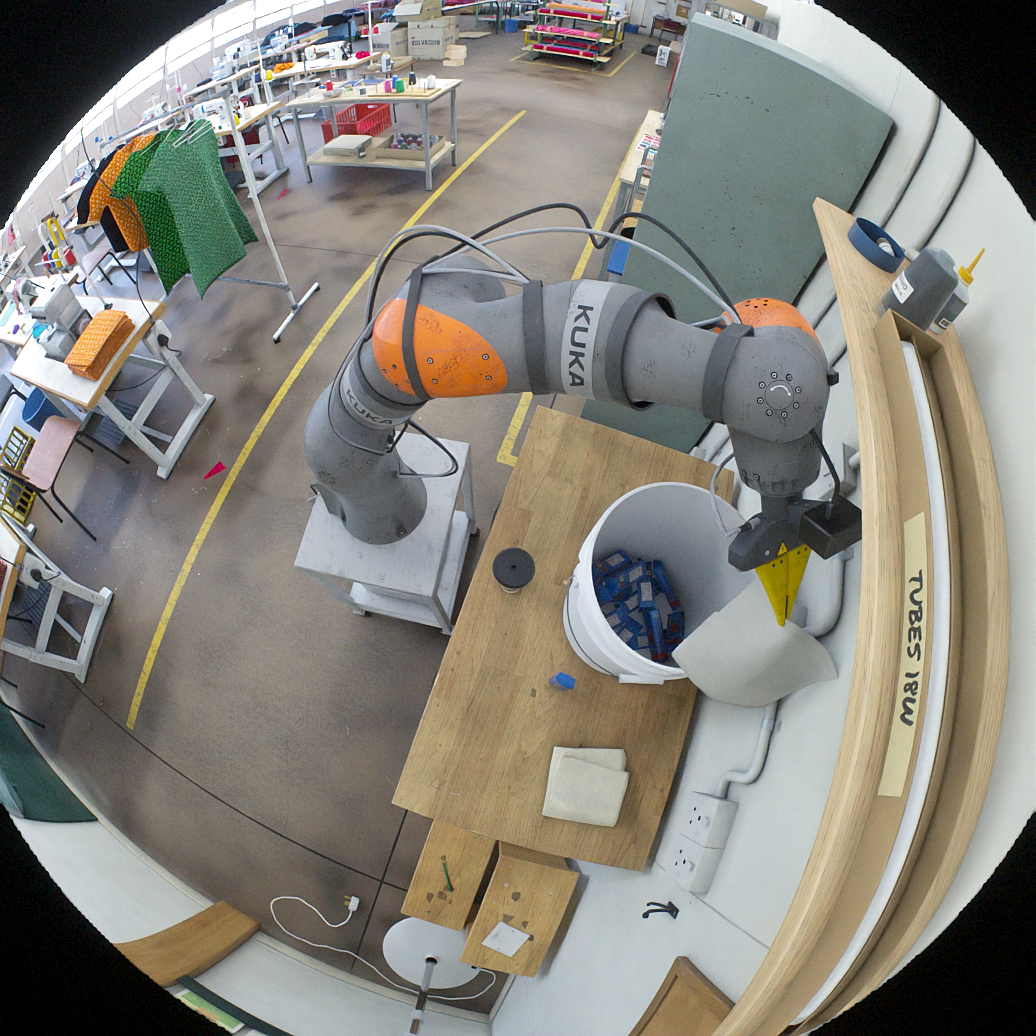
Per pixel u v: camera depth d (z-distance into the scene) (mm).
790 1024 117
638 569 973
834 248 432
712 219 919
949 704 234
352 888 1393
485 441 2152
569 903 1175
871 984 126
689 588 970
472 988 1237
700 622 908
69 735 1419
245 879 1337
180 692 1617
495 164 3167
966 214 338
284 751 1586
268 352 2298
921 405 307
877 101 511
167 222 1743
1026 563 259
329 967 1196
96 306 1488
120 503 1911
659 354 419
